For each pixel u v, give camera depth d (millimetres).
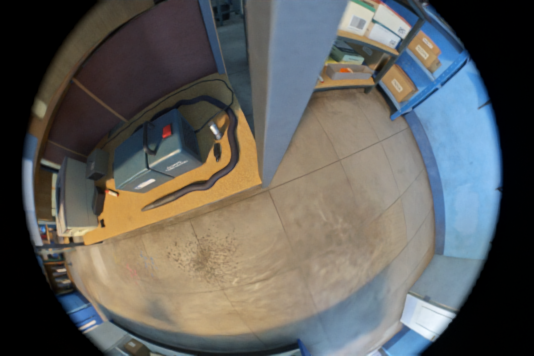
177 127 298
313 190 618
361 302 470
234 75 760
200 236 570
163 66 384
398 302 412
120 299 394
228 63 792
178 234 567
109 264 472
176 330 401
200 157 412
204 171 426
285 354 307
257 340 423
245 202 605
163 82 464
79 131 269
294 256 557
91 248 471
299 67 51
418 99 404
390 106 758
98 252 478
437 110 366
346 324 429
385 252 541
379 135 690
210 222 585
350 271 529
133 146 286
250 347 400
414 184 625
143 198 404
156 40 247
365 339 333
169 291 489
